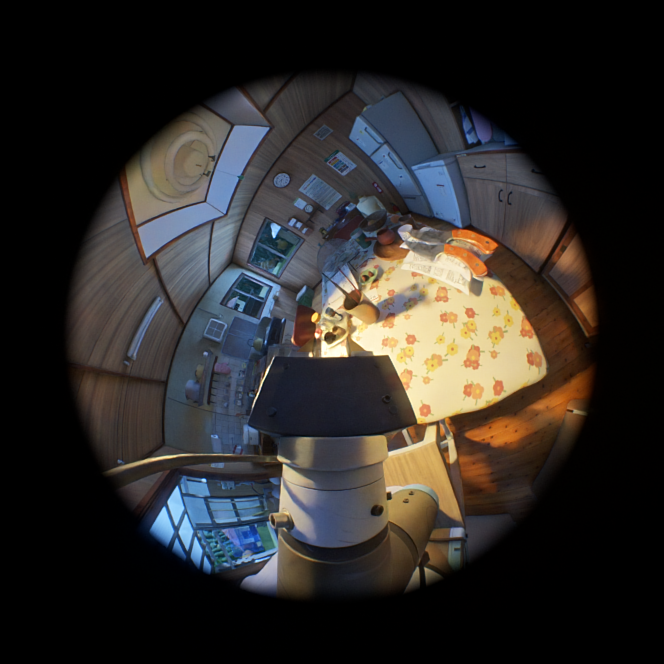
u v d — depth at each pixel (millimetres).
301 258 2103
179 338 780
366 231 590
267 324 1902
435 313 239
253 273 2184
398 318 329
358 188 855
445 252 137
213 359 1176
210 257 930
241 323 1706
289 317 2543
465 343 159
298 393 68
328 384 75
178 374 654
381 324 373
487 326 113
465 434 251
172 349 632
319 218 1380
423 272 253
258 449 930
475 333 139
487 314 113
